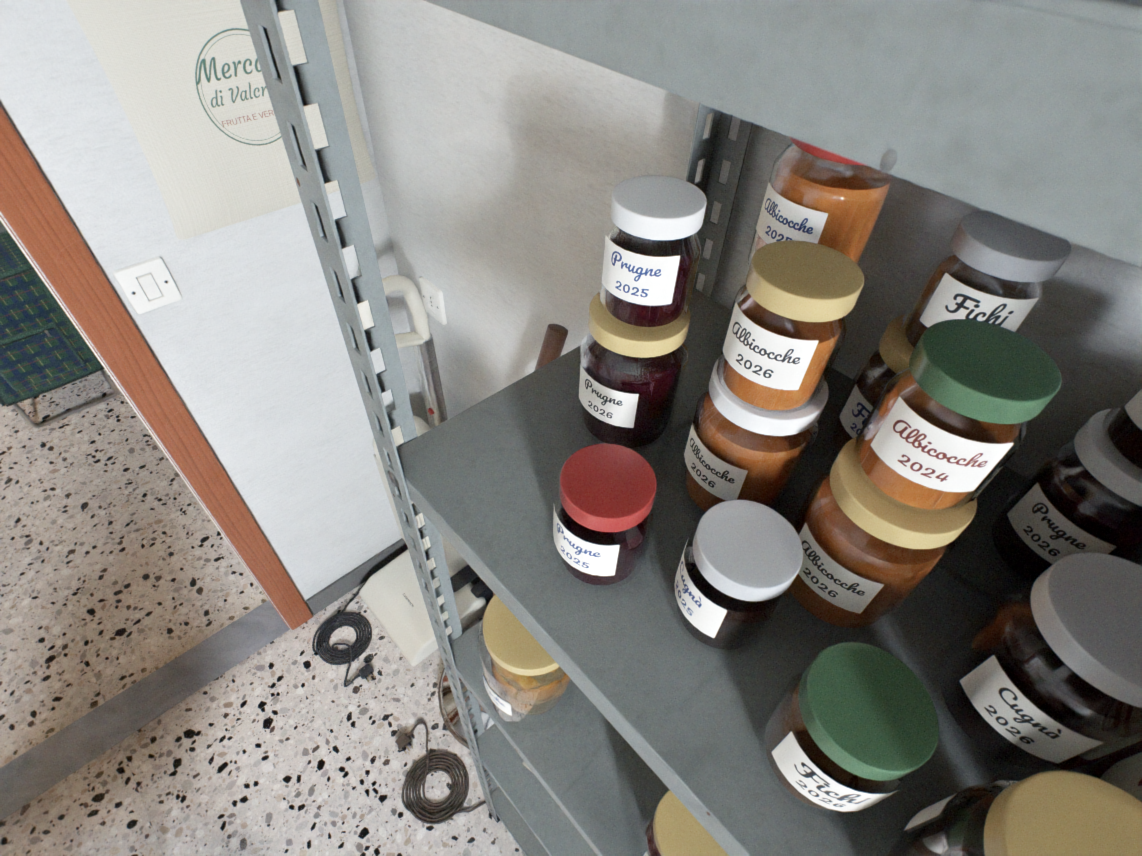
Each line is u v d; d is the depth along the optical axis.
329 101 0.313
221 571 1.856
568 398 0.543
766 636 0.396
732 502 0.363
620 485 0.370
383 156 1.095
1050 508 0.388
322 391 1.344
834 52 0.103
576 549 0.382
